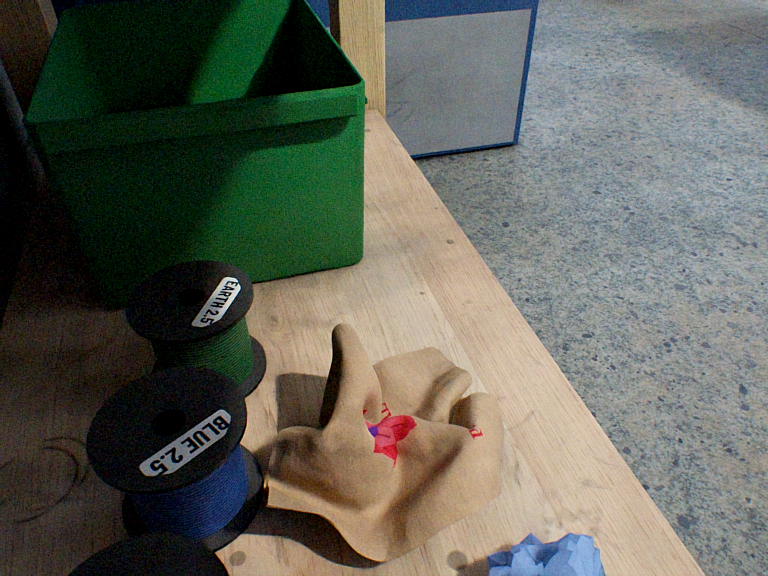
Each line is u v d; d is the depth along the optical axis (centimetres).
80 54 73.7
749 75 174.4
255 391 52.5
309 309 60.7
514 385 52.9
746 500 71.6
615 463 46.8
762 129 147.4
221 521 41.9
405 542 40.0
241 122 50.6
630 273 104.6
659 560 41.0
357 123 55.2
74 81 67.4
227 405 40.5
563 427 49.5
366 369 44.6
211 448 37.9
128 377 53.9
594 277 103.8
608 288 101.6
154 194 53.9
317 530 42.7
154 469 36.7
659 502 71.4
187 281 50.6
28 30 77.8
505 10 120.3
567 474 46.1
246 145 53.4
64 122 47.5
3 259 76.1
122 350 56.4
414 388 51.2
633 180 129.0
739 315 96.3
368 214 74.0
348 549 41.7
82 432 49.3
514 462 46.9
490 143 138.4
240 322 49.8
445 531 42.6
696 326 94.4
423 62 122.3
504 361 55.1
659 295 100.1
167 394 41.3
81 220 53.4
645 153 138.3
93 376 54.0
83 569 32.1
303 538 42.3
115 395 41.2
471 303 61.3
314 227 61.1
